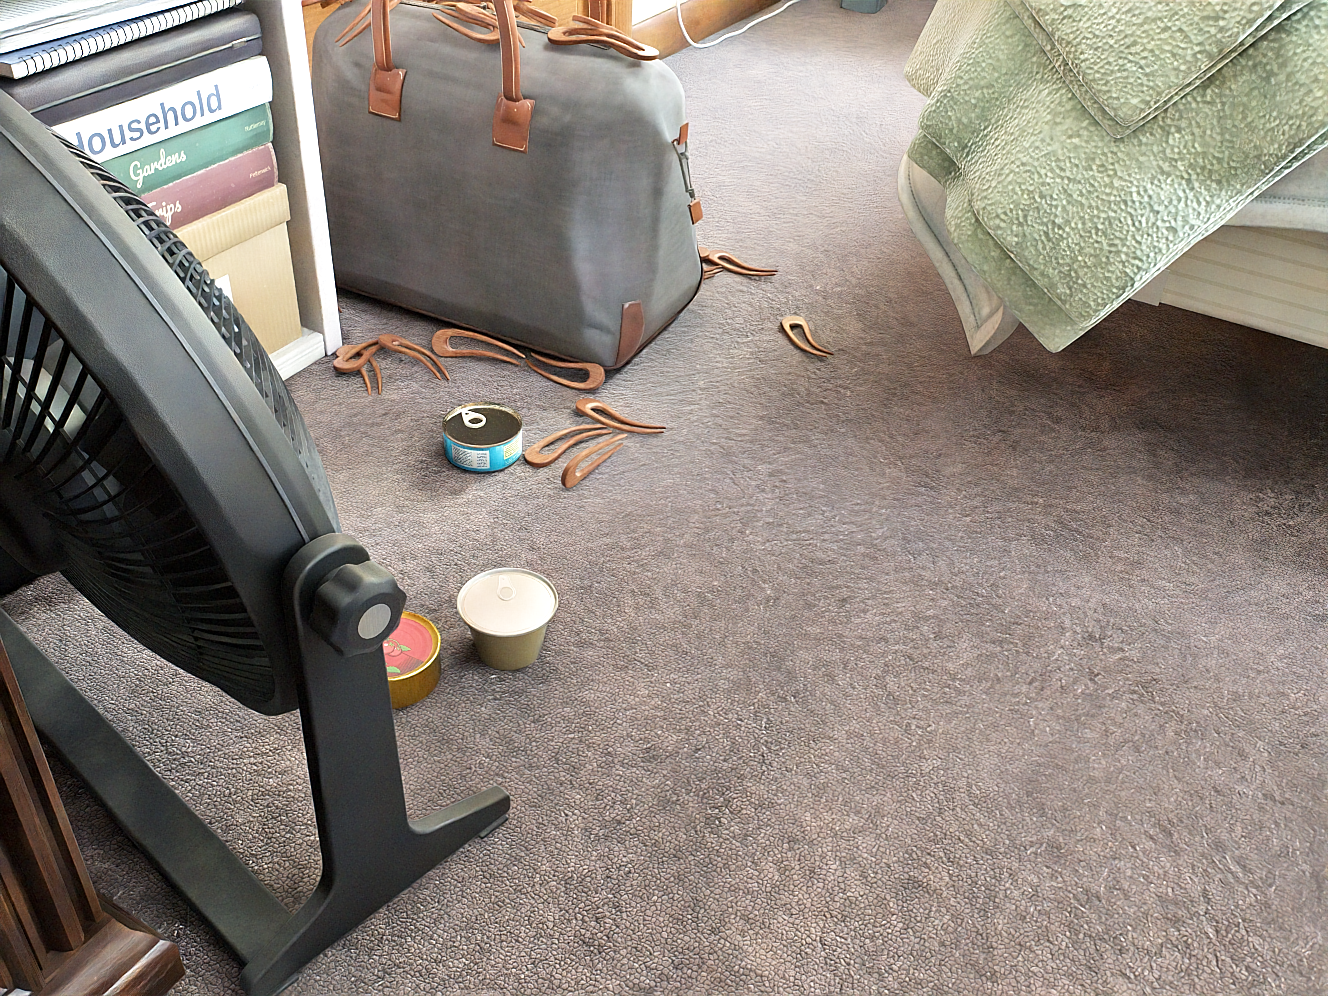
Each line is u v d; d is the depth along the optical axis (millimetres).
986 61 1189
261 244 1368
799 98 2308
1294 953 907
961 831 980
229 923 865
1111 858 967
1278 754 1062
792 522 1286
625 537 1252
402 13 1450
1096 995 872
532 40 1391
